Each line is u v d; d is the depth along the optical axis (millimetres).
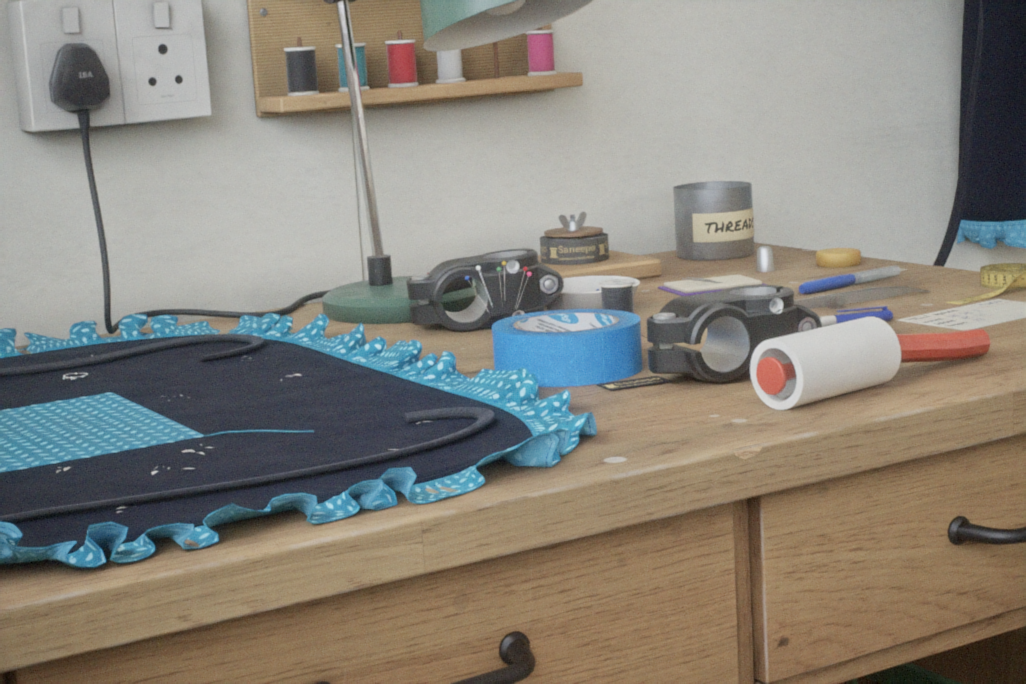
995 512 1297
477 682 1038
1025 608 1342
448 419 1257
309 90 1742
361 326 1533
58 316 1700
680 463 1113
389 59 1795
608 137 1988
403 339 1578
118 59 1657
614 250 2010
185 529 987
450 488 1081
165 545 999
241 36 1757
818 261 1844
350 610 1040
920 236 2240
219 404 1353
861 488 1229
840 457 1178
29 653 917
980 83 2206
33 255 1681
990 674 1882
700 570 1167
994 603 1309
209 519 991
